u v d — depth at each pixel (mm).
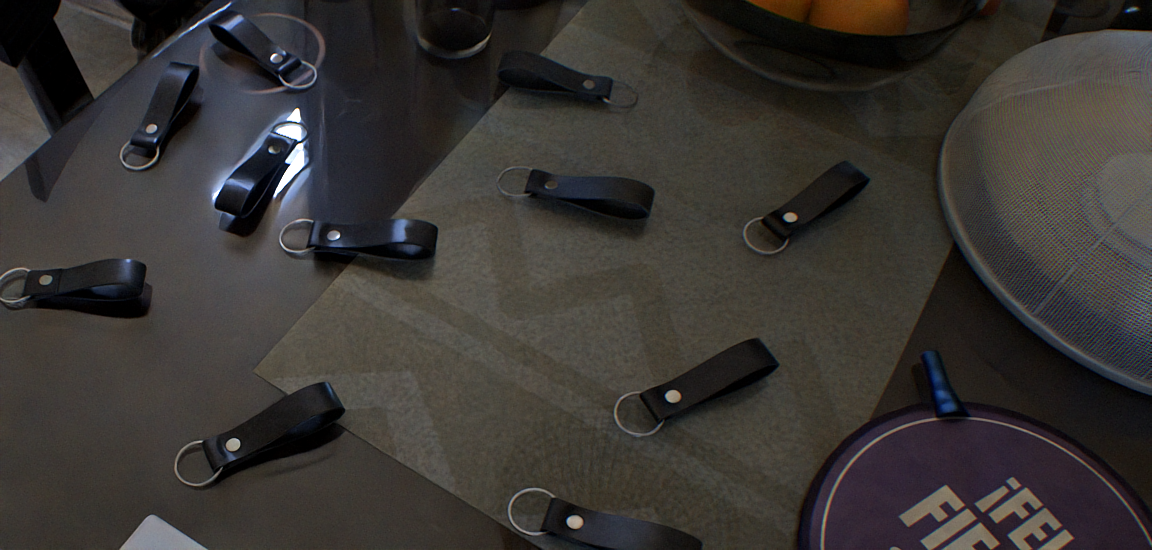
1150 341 553
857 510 553
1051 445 557
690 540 545
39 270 708
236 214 715
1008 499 543
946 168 677
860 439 577
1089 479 542
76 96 917
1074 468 547
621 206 697
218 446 619
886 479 561
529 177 711
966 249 644
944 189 670
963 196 646
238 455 615
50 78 890
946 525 540
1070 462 549
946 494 550
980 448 562
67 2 1793
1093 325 574
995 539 532
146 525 462
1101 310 565
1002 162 612
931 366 594
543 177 710
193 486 613
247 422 624
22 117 1923
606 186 687
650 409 605
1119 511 529
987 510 541
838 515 553
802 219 668
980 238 631
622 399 613
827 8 703
